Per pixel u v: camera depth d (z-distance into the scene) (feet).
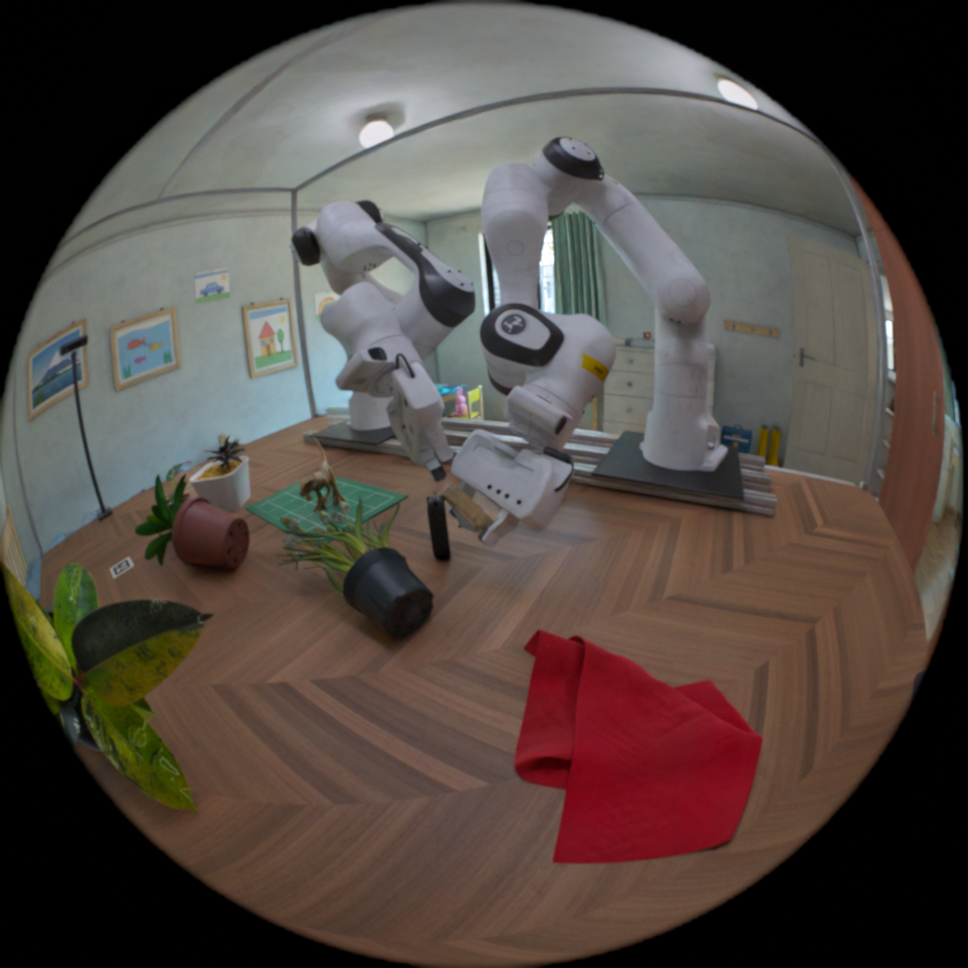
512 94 3.617
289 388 9.414
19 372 2.386
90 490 5.106
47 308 2.762
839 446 7.654
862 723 0.594
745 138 3.227
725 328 8.911
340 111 3.523
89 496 5.089
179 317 6.326
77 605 0.648
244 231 6.986
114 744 0.488
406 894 0.532
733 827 0.529
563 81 3.069
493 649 1.379
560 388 1.600
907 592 1.002
